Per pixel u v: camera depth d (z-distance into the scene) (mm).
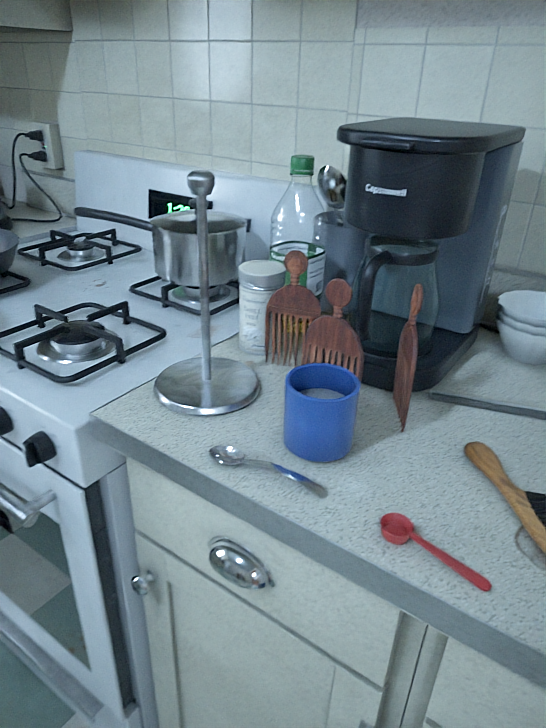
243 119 1124
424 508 558
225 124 1154
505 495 567
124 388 769
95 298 1057
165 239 977
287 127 1073
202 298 685
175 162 1276
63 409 719
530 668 433
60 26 1278
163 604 844
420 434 671
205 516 679
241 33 1053
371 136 632
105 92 1321
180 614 841
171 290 1105
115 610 894
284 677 732
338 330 656
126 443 665
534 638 432
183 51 1146
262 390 752
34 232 1405
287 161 1102
